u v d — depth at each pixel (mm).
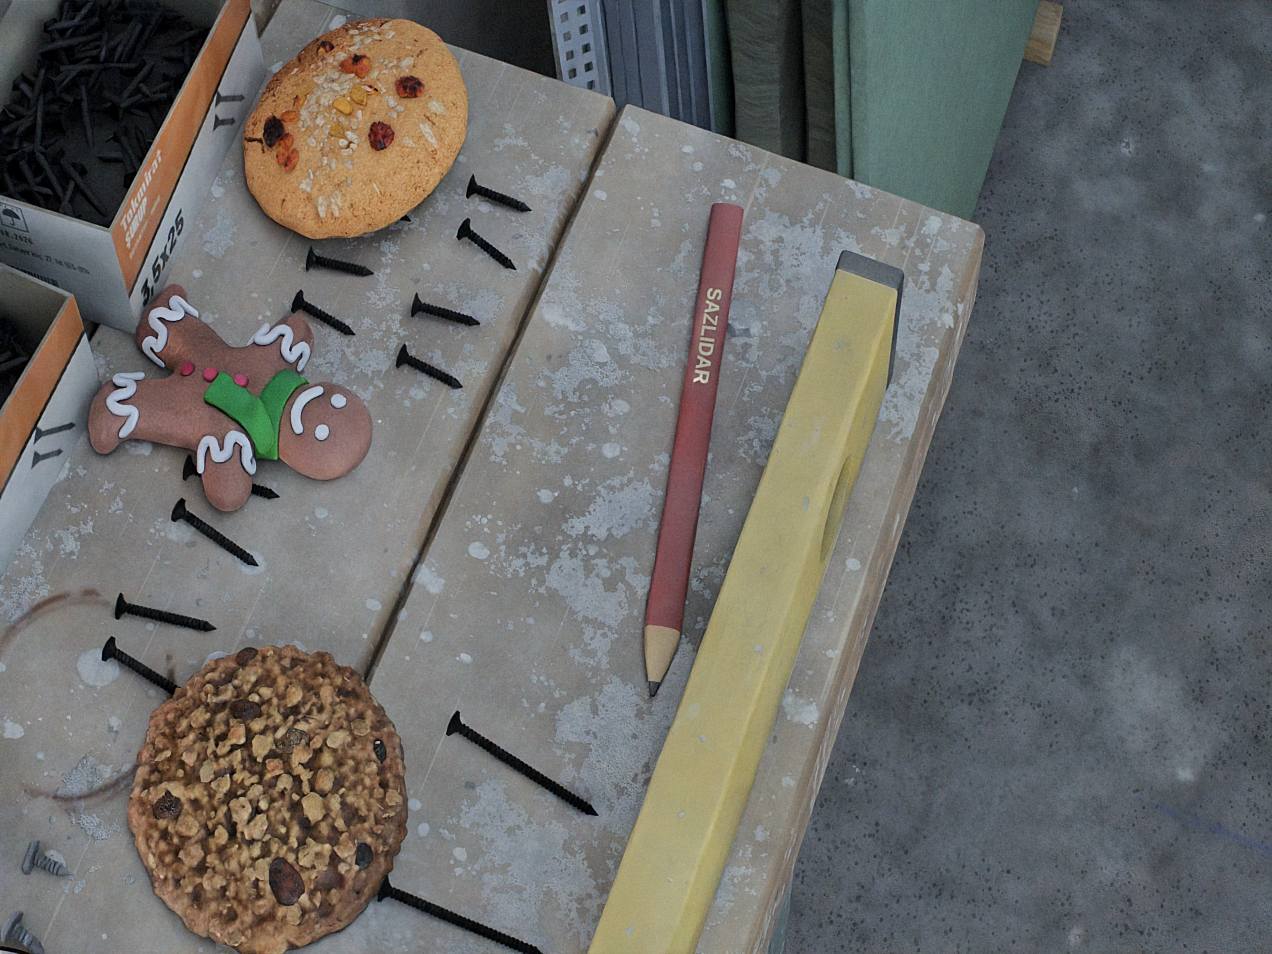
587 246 781
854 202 790
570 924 653
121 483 733
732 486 730
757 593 651
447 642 701
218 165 799
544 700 691
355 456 725
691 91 1358
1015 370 1770
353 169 765
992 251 1831
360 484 732
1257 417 1744
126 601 710
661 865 608
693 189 793
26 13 790
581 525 723
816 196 791
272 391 730
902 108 1448
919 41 1457
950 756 1598
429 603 709
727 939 650
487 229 785
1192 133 1895
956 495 1710
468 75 823
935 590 1668
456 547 719
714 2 1444
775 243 781
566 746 683
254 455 728
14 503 710
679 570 706
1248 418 1744
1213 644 1641
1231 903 1535
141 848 655
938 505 1706
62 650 701
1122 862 1553
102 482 733
